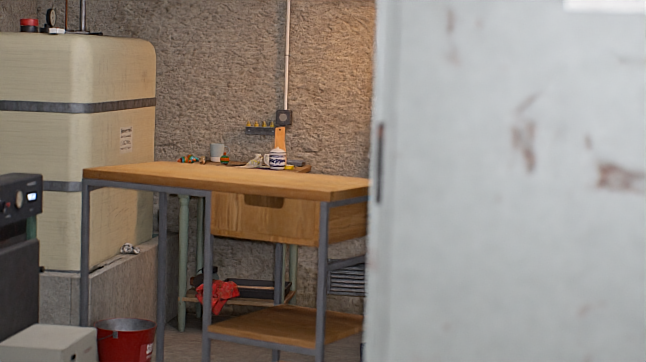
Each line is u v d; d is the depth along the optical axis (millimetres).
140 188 4445
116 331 5191
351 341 6291
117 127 5934
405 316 2244
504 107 2174
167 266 6525
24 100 5534
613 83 2129
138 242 6360
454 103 2192
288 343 4185
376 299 2340
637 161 2131
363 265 6697
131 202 6211
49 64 5502
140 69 6254
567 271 2174
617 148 2137
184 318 6380
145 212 6458
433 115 2202
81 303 4615
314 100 6632
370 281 2339
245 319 4466
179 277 6355
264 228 4198
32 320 4299
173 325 6522
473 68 2180
